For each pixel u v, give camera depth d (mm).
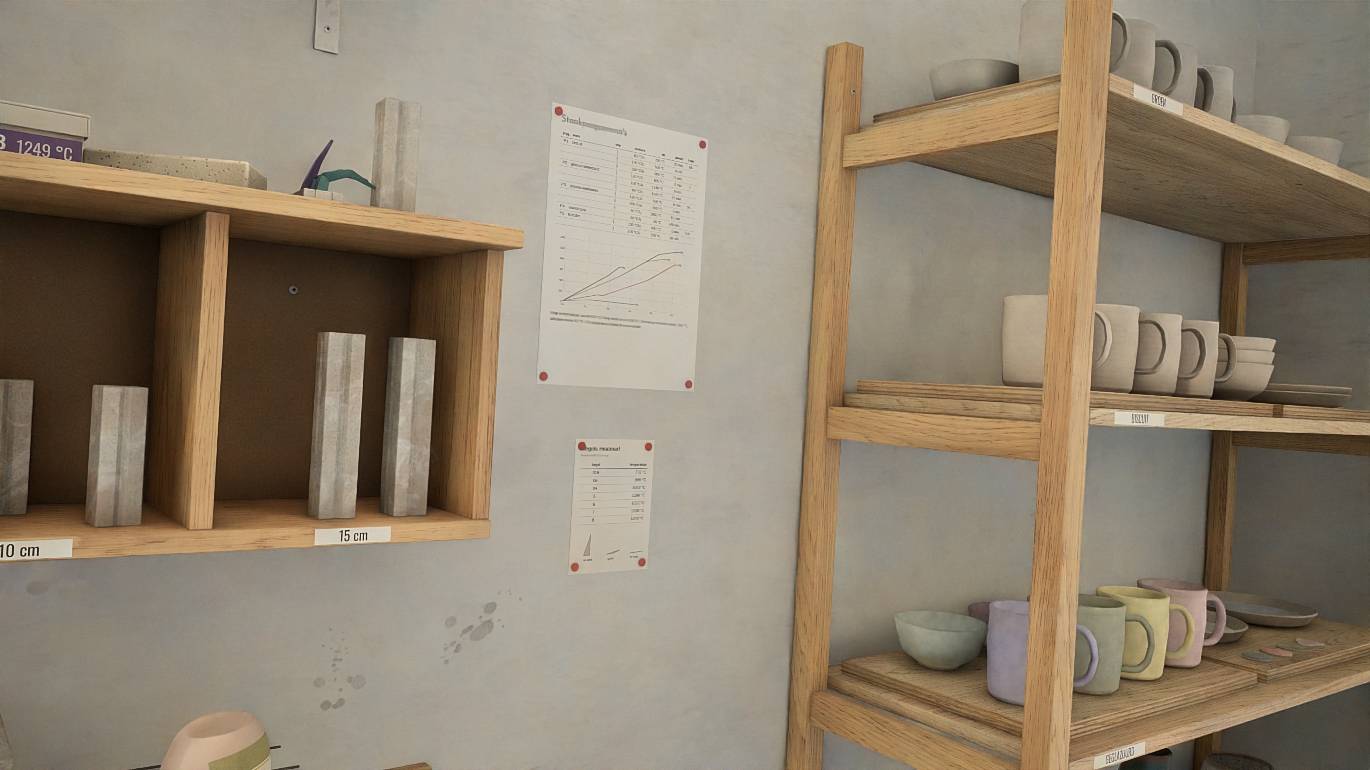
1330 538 1900
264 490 934
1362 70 1893
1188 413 1180
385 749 1018
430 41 1019
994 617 1205
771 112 1289
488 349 886
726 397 1262
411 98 1009
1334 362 1908
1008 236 1586
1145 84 1249
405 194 865
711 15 1227
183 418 777
